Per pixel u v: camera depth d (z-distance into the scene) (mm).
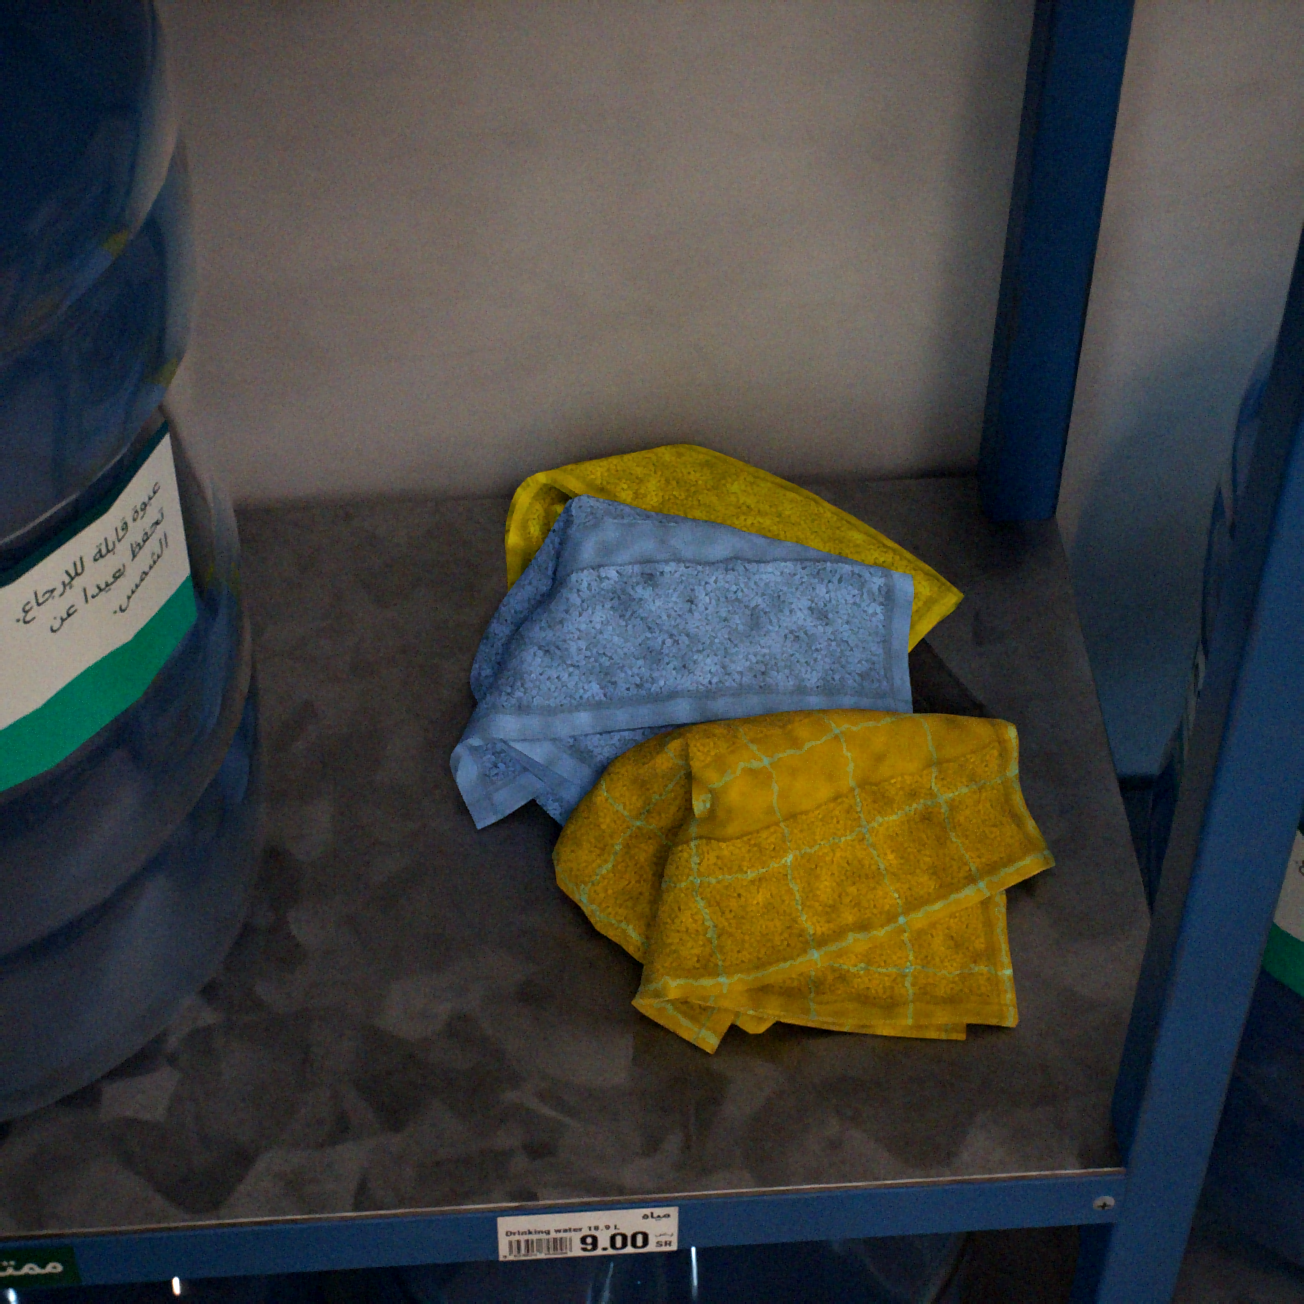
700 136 1131
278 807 1130
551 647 1111
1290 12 1109
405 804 1131
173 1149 1027
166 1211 1010
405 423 1229
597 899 1081
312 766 1144
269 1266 1028
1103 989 1076
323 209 1143
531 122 1120
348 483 1252
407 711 1163
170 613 946
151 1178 1019
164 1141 1029
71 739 924
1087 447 1269
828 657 1117
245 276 1165
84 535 879
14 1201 1012
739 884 1044
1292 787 873
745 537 1128
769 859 1049
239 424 1223
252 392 1210
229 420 1221
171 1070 1049
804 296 1194
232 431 1225
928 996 1062
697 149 1136
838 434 1252
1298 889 1098
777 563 1122
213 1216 1009
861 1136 1032
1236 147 1155
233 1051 1054
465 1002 1069
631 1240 1032
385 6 1077
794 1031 1062
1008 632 1194
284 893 1102
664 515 1132
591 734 1110
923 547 1226
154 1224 1006
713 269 1180
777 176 1148
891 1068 1052
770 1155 1027
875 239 1175
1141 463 1278
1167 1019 957
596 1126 1034
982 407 1247
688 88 1114
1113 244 1186
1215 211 1178
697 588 1112
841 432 1251
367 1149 1027
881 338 1214
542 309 1189
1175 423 1262
